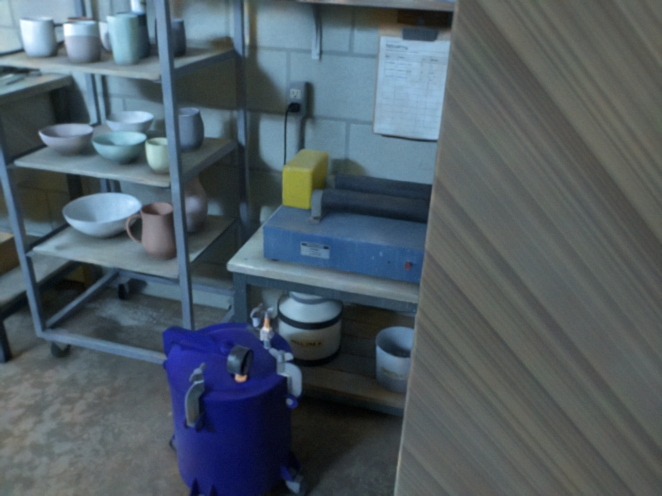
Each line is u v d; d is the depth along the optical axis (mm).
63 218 2344
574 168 204
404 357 1808
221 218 2046
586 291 222
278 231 1584
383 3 1436
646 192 201
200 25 1854
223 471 1410
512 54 194
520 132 204
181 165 1530
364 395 1715
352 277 1580
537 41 190
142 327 2196
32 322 2198
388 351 1820
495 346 243
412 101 1730
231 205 2108
